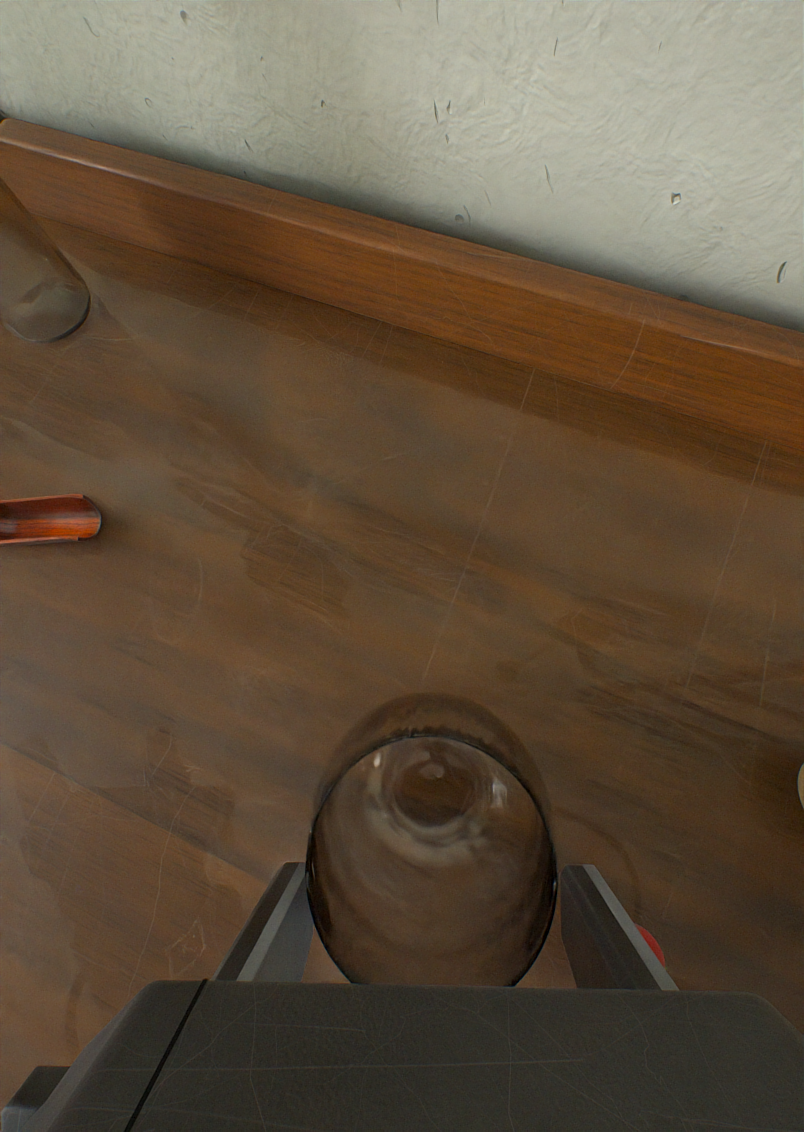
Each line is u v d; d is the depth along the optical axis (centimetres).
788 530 25.9
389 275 27.1
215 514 28.1
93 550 28.0
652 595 25.4
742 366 23.5
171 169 27.9
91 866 23.6
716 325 23.0
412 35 20.7
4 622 27.1
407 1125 5.7
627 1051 6.5
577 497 27.1
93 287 33.1
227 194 27.1
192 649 26.1
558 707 24.2
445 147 24.3
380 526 27.3
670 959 21.2
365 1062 6.5
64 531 27.5
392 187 27.3
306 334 31.1
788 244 22.2
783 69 17.3
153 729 25.1
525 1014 7.1
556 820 22.9
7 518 27.7
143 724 25.2
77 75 28.8
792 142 19.0
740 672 24.1
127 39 25.7
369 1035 6.8
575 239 25.9
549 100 20.9
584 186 23.4
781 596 25.0
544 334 26.6
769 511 26.2
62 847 23.9
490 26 19.4
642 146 21.0
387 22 20.6
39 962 22.6
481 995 7.4
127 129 30.9
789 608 24.8
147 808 24.1
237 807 23.9
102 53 26.9
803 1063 6.3
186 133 29.4
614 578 25.7
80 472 29.4
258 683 25.4
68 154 28.7
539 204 25.0
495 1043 6.7
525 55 19.8
